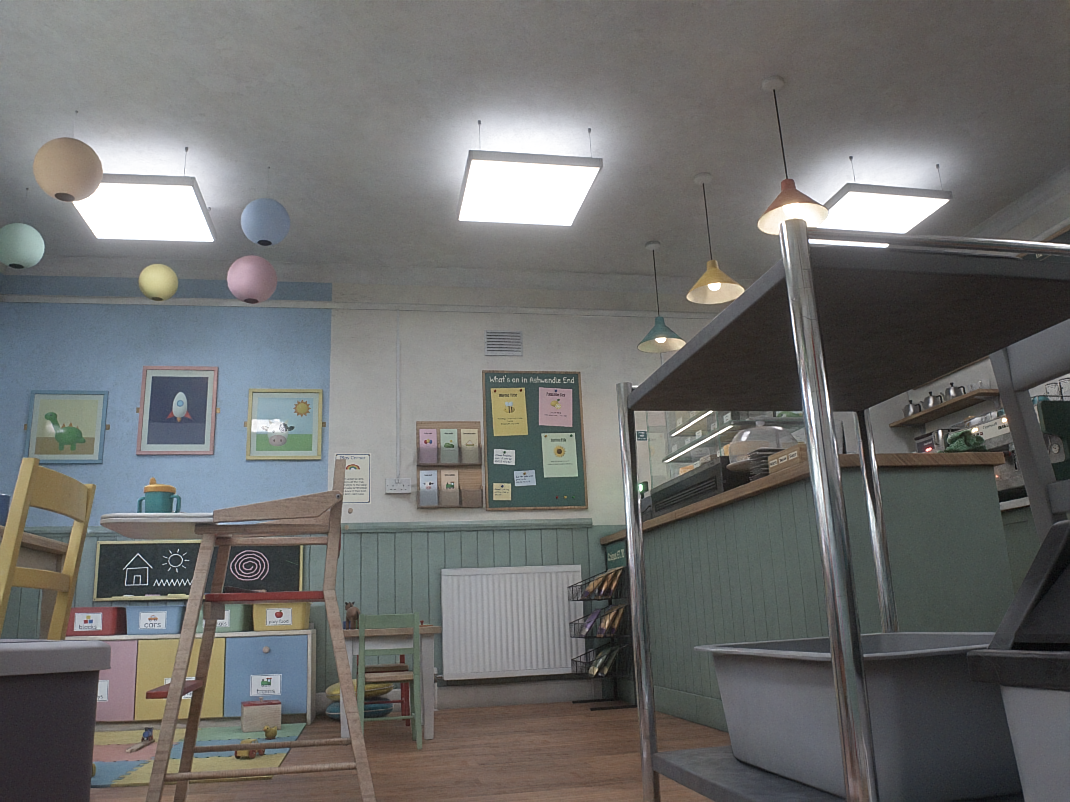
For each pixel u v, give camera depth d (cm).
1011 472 421.3
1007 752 74.9
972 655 62.3
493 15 299.6
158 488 202.3
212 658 405.5
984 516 258.0
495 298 527.1
